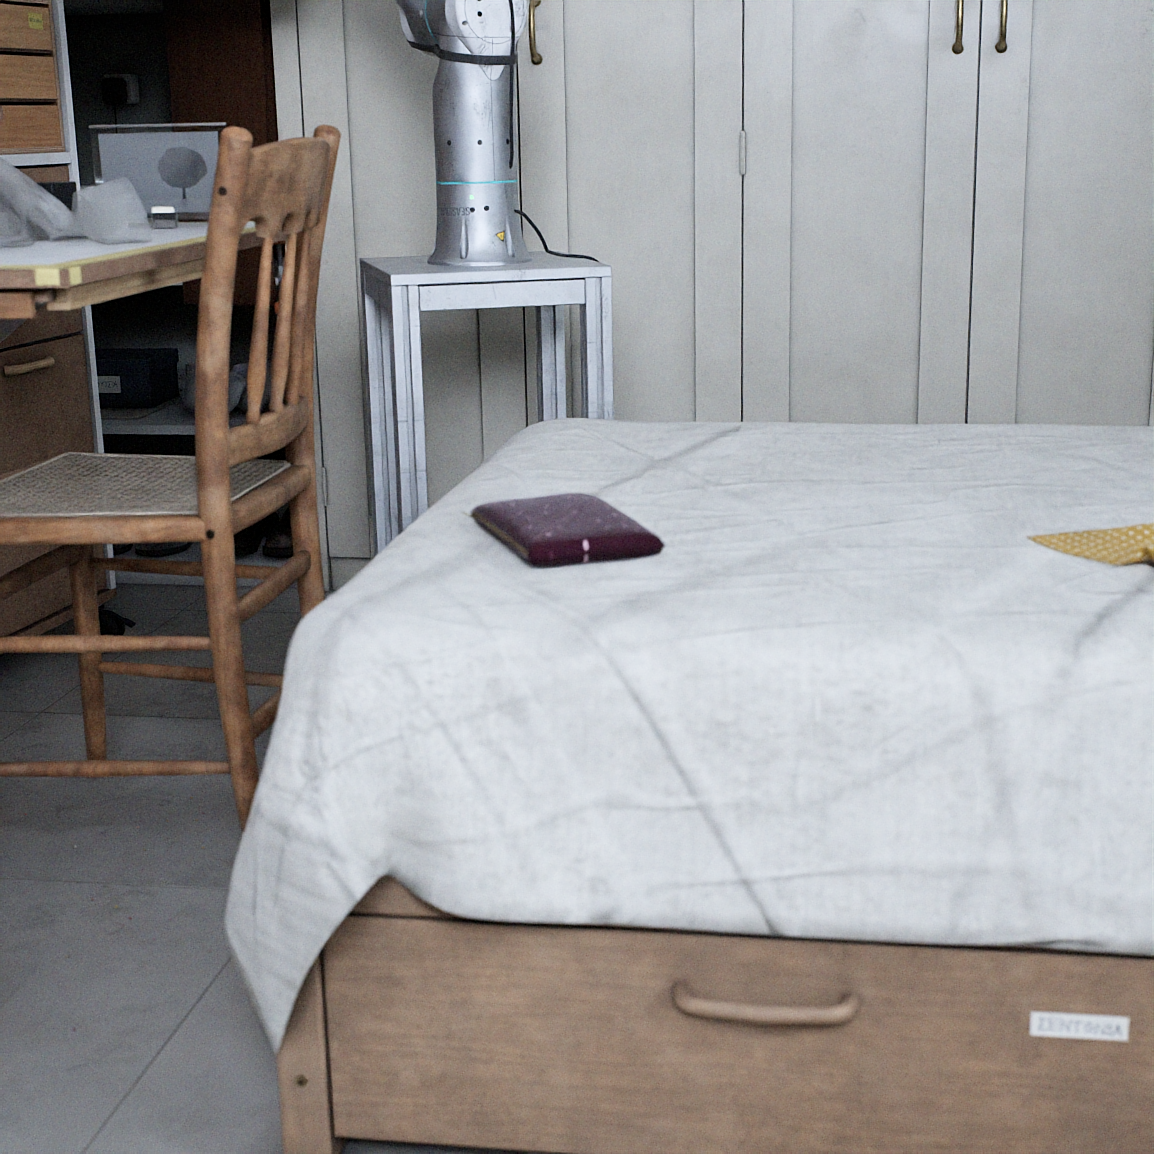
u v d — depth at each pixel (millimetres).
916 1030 1424
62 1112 1649
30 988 1888
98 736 2456
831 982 1425
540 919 1418
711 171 3138
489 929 1463
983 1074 1424
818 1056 1444
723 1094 1467
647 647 1408
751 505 1872
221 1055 1744
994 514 1807
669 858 1416
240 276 3337
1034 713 1353
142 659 3045
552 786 1429
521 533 1650
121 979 1904
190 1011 1833
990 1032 1414
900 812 1383
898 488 1941
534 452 2138
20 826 2327
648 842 1419
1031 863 1370
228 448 1940
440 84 2571
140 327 4080
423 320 3300
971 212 3084
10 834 2301
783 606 1478
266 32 3248
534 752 1427
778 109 3092
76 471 2232
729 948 1432
